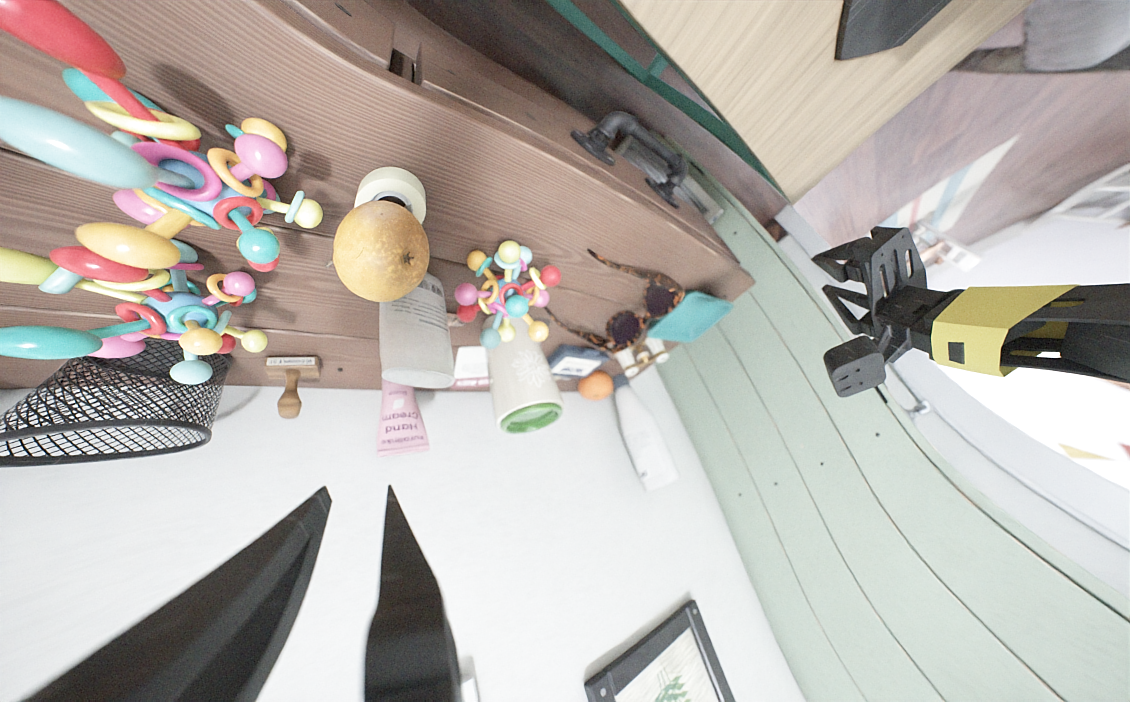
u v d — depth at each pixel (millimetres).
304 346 335
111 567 240
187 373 194
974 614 441
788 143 391
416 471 438
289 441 353
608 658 417
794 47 283
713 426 831
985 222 2760
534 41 716
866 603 516
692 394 889
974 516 437
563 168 267
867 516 529
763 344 743
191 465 285
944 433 1072
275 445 340
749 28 258
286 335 310
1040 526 949
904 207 1988
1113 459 2746
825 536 582
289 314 290
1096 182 2599
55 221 180
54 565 234
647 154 1004
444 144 216
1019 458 959
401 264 204
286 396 310
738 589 655
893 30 296
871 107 374
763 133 368
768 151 397
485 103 237
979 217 2602
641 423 642
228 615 67
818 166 445
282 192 196
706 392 856
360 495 374
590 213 320
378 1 465
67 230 184
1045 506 943
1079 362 179
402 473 424
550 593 439
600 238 354
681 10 233
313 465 357
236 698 73
